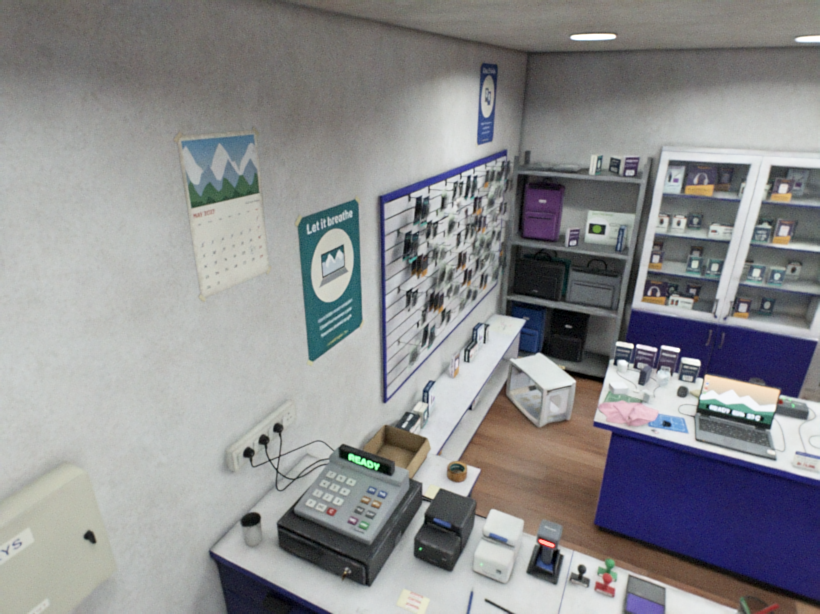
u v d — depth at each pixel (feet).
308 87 5.786
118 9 3.738
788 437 8.104
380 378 8.845
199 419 5.189
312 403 7.037
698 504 8.505
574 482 10.842
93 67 3.653
